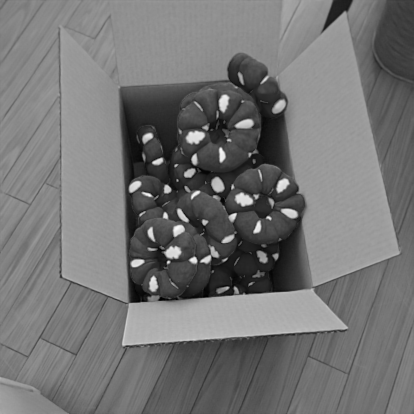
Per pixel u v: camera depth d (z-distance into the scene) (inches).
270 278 34.21
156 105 30.98
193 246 23.14
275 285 33.80
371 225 22.33
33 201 36.42
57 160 37.56
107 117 26.94
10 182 36.90
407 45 37.11
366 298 34.12
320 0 42.77
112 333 33.20
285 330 20.44
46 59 40.61
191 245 23.01
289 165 27.90
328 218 24.60
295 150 27.25
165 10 26.94
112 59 40.69
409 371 32.51
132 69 28.63
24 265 34.77
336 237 24.02
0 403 19.56
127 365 32.50
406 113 39.09
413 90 39.80
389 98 39.55
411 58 37.94
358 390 32.08
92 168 24.36
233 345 32.99
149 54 28.21
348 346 33.01
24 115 38.84
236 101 24.44
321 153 25.51
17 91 39.56
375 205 22.27
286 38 41.47
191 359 32.66
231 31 27.79
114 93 28.33
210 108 24.33
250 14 27.35
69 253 21.15
